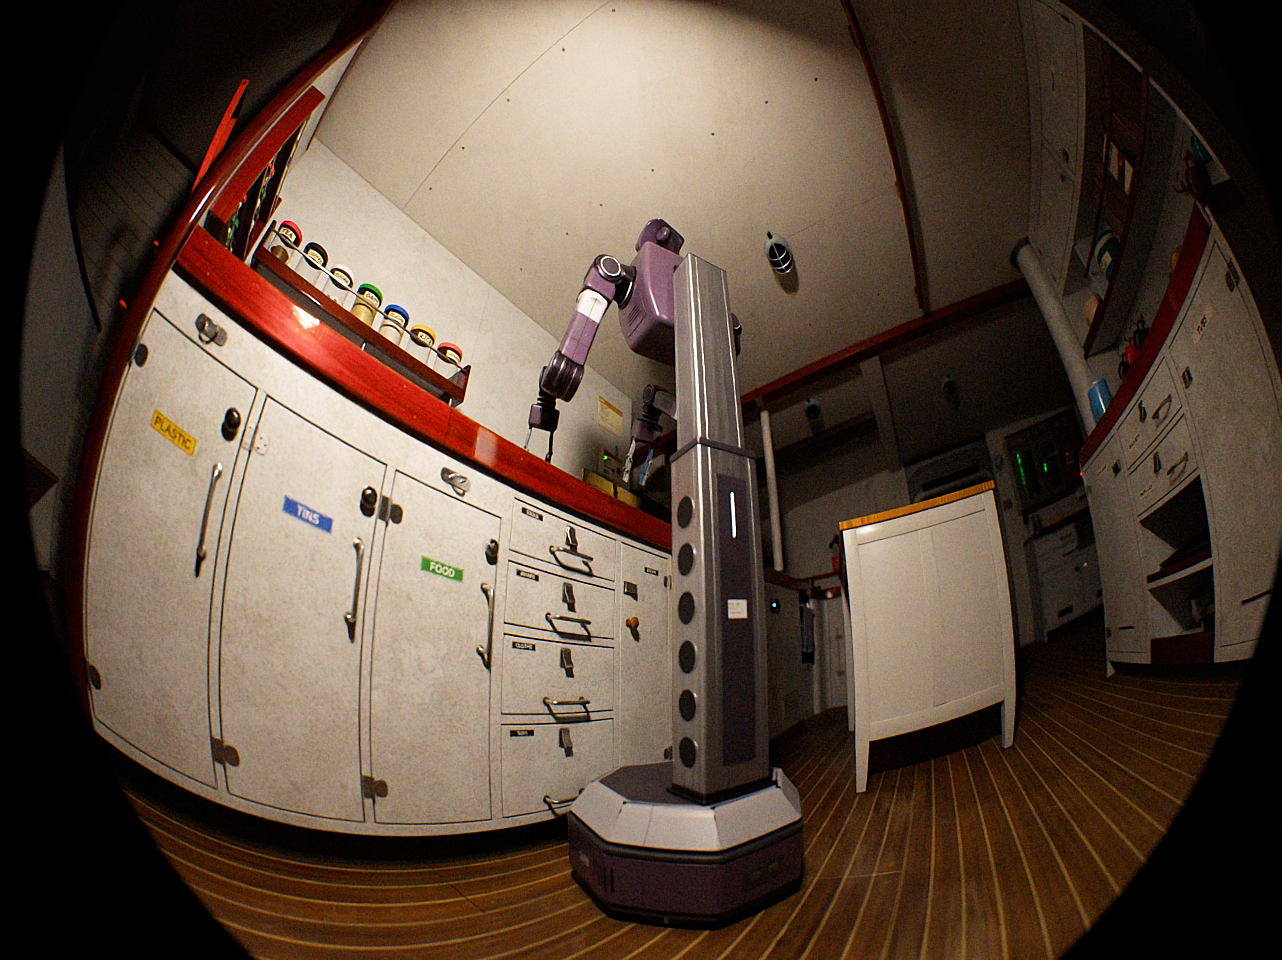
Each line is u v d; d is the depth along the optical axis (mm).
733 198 1688
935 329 2256
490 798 655
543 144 1429
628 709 1119
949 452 3761
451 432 885
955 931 165
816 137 1446
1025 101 1052
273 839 227
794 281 2065
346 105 1082
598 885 473
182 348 370
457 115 1265
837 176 1581
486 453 958
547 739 849
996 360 2558
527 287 1946
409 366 1179
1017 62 929
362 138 1209
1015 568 2859
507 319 1946
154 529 264
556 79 1238
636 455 3124
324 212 1162
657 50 1189
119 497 201
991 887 215
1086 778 299
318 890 199
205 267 409
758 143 1484
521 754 772
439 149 1350
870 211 1708
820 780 1187
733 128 1436
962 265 1896
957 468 3648
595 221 1730
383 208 1417
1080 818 198
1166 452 490
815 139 1453
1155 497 549
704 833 501
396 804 476
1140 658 488
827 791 1051
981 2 802
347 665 532
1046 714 824
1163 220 538
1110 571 841
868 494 4134
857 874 476
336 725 460
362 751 478
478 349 1751
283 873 174
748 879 447
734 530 844
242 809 197
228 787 199
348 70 960
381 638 615
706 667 690
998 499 3247
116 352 215
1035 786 440
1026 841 270
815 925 343
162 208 714
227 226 511
